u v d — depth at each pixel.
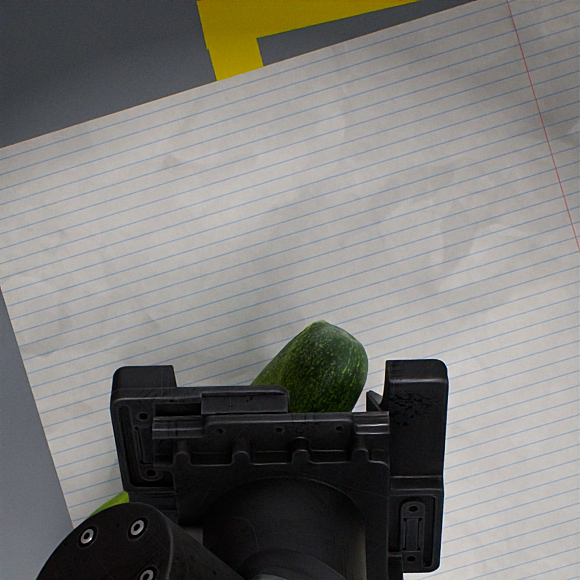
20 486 0.794
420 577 0.788
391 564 0.624
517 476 0.784
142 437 0.584
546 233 0.777
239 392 0.568
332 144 0.779
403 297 0.781
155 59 0.781
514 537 0.785
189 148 0.782
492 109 0.775
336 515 0.570
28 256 0.788
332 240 0.782
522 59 0.774
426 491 0.605
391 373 0.572
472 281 0.780
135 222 0.785
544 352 0.780
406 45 0.776
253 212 0.782
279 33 0.778
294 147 0.780
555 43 0.773
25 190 0.786
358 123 0.778
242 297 0.785
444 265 0.780
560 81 0.773
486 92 0.775
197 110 0.781
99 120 0.783
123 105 0.783
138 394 0.569
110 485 0.792
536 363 0.781
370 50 0.776
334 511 0.571
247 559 0.516
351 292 0.782
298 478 0.573
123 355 0.788
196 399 0.568
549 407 0.781
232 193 0.782
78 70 0.783
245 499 0.571
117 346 0.788
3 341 0.791
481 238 0.779
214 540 0.572
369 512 0.588
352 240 0.781
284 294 0.784
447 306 0.781
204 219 0.783
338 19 0.777
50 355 0.790
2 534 0.796
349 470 0.570
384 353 0.783
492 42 0.774
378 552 0.606
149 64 0.781
